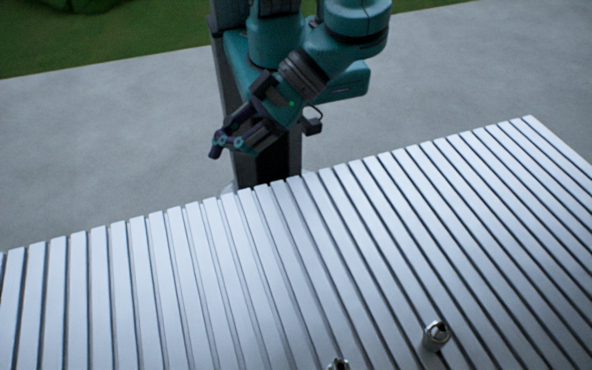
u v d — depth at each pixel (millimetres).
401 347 617
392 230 763
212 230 766
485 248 736
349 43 444
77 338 629
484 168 872
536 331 632
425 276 698
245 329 637
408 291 679
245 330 636
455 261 718
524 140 932
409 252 731
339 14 423
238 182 1447
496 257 723
